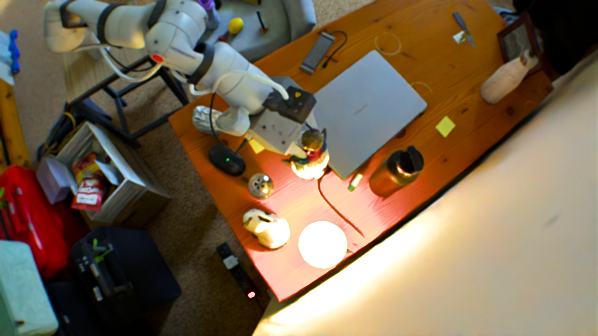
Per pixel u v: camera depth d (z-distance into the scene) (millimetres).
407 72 962
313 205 883
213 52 481
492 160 829
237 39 1275
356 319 405
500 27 1010
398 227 936
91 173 1239
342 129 904
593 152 299
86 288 1036
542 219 276
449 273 341
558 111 688
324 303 615
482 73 969
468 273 303
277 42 1285
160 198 1504
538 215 293
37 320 735
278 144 582
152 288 1183
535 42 827
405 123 910
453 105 944
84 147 1307
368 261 748
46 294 843
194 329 1504
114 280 1041
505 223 350
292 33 1264
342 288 646
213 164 886
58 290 939
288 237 854
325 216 877
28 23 1877
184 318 1514
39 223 1012
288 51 970
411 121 918
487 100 939
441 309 271
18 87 1765
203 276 1558
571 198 259
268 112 559
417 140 920
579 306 133
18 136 1552
